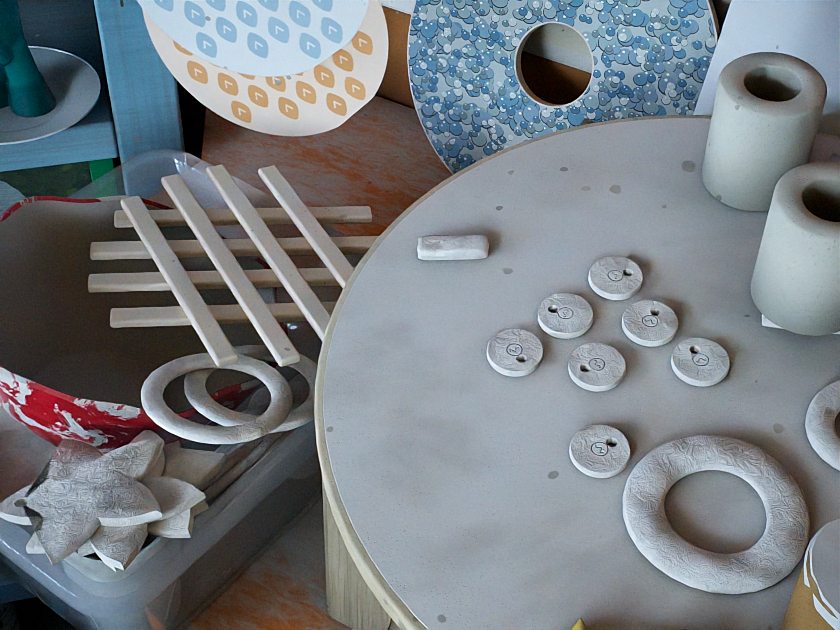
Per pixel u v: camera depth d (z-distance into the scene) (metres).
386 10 0.902
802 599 0.425
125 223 0.673
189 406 0.677
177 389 0.691
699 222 0.609
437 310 0.577
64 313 0.688
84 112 0.849
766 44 0.715
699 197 0.620
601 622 0.472
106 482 0.544
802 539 0.487
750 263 0.590
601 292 0.577
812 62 0.705
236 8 0.707
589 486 0.511
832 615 0.408
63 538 0.521
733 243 0.599
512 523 0.501
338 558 0.574
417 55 0.840
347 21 0.695
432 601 0.479
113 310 0.618
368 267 0.596
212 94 0.772
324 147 0.899
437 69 0.836
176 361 0.596
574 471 0.516
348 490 0.514
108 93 0.887
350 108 0.755
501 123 0.826
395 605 0.479
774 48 0.713
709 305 0.574
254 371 0.599
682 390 0.542
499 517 0.503
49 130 0.834
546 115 0.810
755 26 0.715
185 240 0.664
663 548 0.486
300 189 0.863
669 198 0.620
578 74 0.850
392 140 0.908
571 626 0.471
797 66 0.590
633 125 0.657
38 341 0.676
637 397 0.540
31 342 0.672
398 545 0.496
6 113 0.857
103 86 0.892
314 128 0.771
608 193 0.624
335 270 0.651
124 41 0.817
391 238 0.608
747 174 0.595
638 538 0.490
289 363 0.600
